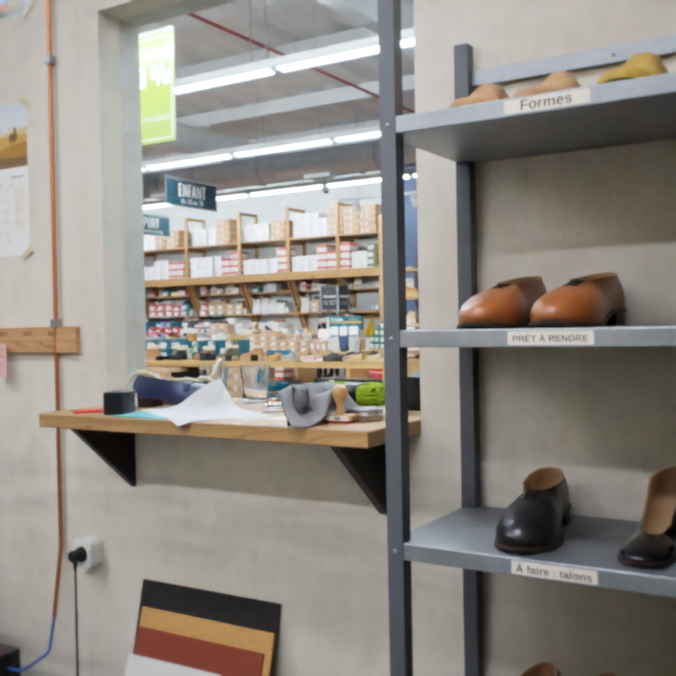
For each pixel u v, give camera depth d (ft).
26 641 8.041
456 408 5.750
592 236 5.262
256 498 6.624
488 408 5.633
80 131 7.530
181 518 7.022
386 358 4.744
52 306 7.762
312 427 5.515
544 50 5.391
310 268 51.385
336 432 5.391
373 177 44.460
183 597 6.977
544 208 5.413
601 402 5.255
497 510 5.498
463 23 5.667
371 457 5.840
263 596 6.610
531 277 5.311
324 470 6.299
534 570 4.339
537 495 4.784
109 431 7.021
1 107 8.060
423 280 5.855
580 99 4.171
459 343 4.526
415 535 4.894
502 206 5.555
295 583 6.453
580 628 5.351
